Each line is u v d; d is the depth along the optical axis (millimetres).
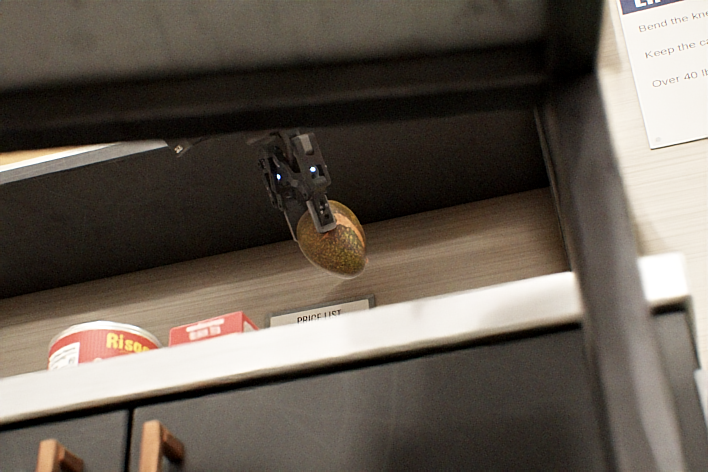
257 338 781
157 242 1616
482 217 1546
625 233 458
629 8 1663
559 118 495
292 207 1299
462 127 1428
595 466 668
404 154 1469
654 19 1637
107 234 1596
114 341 999
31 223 1569
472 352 733
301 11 504
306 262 1596
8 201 1526
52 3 496
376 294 1531
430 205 1563
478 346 744
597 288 445
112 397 792
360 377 748
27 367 1646
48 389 812
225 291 1612
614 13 1671
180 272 1656
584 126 491
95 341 996
